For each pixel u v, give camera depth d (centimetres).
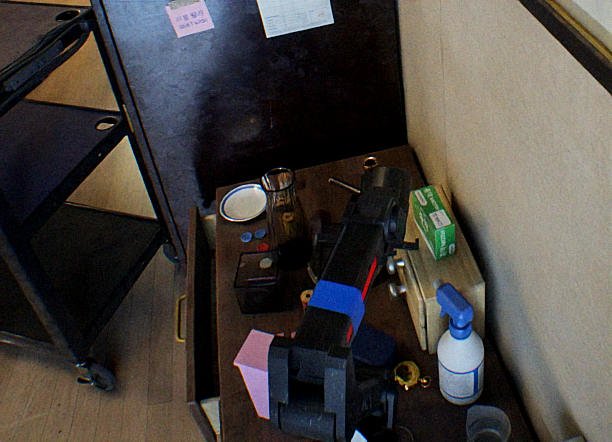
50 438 165.6
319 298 68.5
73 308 182.9
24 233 150.5
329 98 145.1
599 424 66.5
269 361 62.1
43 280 156.6
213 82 134.7
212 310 128.9
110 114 194.0
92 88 329.6
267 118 142.7
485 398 95.7
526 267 82.8
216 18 128.3
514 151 79.3
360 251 75.2
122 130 189.0
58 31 160.7
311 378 64.1
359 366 87.8
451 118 108.8
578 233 64.4
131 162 274.6
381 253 79.5
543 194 72.1
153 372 183.9
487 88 85.6
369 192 89.6
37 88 331.6
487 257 101.5
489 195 94.0
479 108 91.1
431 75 118.4
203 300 124.9
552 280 74.1
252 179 149.3
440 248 101.3
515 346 94.4
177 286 214.2
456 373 90.4
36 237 209.5
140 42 126.0
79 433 166.2
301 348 62.3
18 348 190.3
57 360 186.5
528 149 74.3
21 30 165.3
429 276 99.7
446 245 101.5
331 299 68.3
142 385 179.7
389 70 146.3
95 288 190.2
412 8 124.7
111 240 208.5
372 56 143.2
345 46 139.9
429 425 92.2
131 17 123.2
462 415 93.4
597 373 65.2
